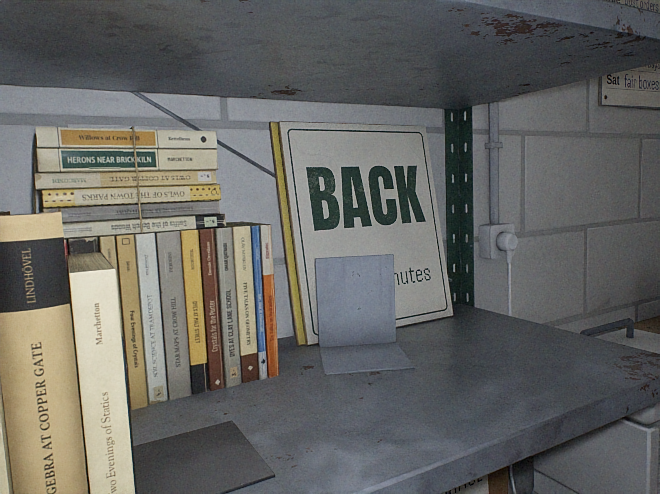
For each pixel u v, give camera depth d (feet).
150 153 1.852
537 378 1.997
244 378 2.073
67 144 1.712
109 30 1.430
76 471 1.062
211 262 1.969
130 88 2.192
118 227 1.818
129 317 1.830
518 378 2.005
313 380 2.073
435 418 1.688
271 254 2.091
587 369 2.070
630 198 4.279
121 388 1.065
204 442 1.569
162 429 1.690
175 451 1.521
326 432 1.622
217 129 2.530
